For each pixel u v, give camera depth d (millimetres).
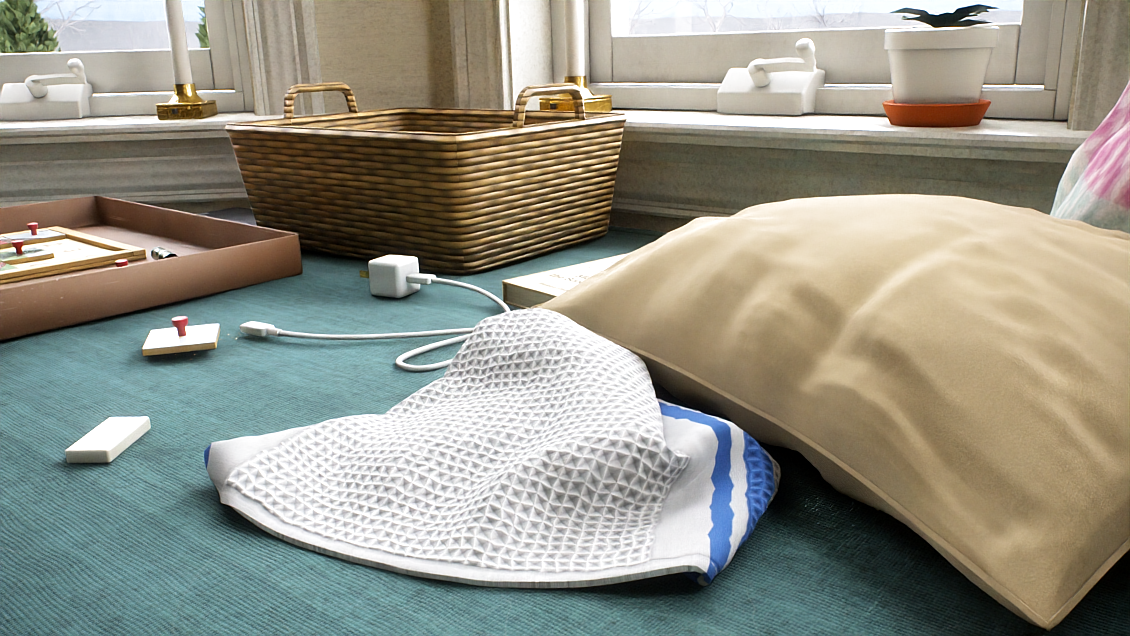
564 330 540
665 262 571
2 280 902
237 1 1335
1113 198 530
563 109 1146
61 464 510
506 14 1207
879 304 428
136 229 1147
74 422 565
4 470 507
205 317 793
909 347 402
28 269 918
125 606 378
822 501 444
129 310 802
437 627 361
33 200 1301
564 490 424
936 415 382
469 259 892
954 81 863
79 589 392
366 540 420
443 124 1203
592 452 430
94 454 505
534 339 537
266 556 413
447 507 438
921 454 378
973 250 442
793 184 996
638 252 630
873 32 1026
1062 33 886
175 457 512
